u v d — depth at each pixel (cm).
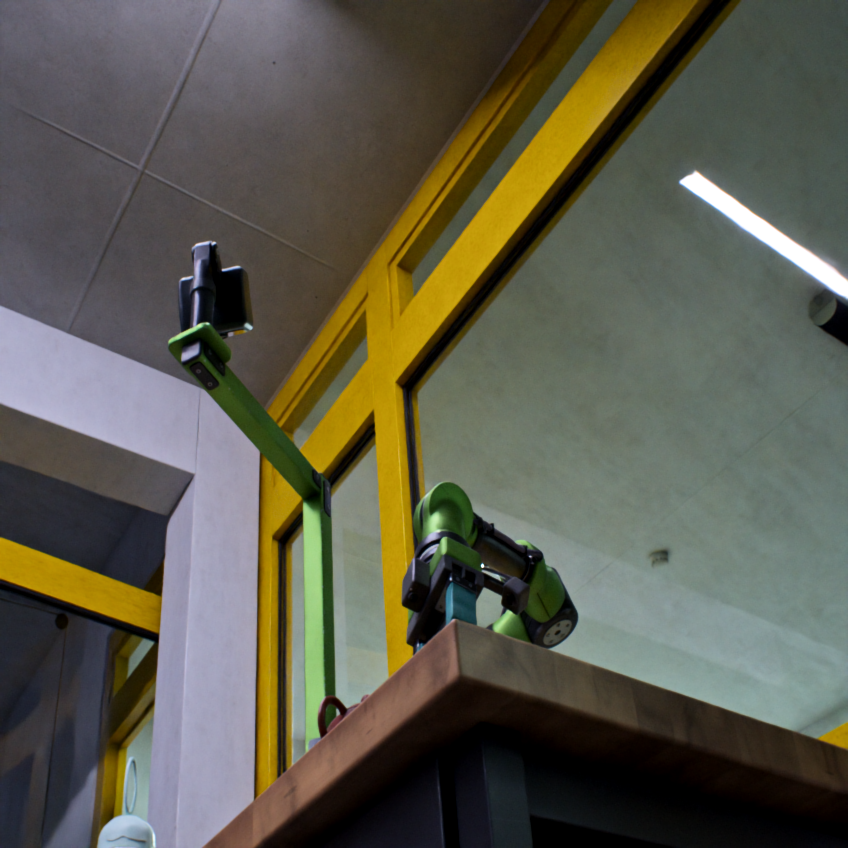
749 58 263.3
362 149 258.8
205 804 257.2
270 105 247.6
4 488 409.6
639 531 419.0
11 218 265.7
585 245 304.9
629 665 505.0
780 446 384.5
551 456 378.0
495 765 73.1
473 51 241.3
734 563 442.9
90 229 270.3
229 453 313.0
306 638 130.9
